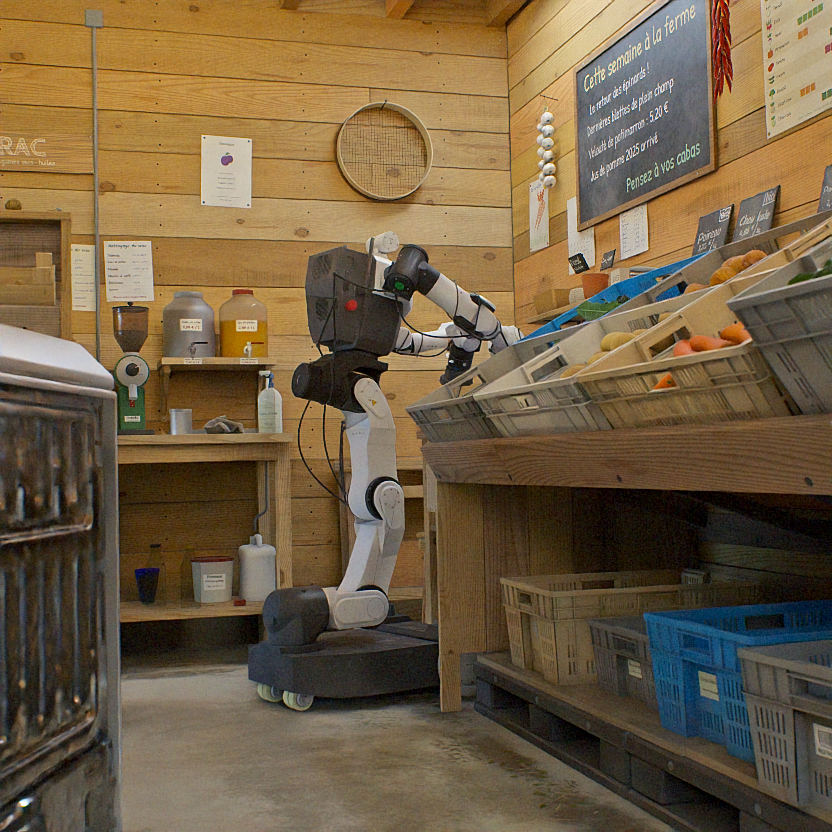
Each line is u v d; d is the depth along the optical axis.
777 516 3.071
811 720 1.896
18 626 1.699
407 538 5.103
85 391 1.967
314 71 5.076
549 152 4.729
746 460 1.842
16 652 1.690
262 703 3.661
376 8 5.172
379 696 3.726
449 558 3.492
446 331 4.206
